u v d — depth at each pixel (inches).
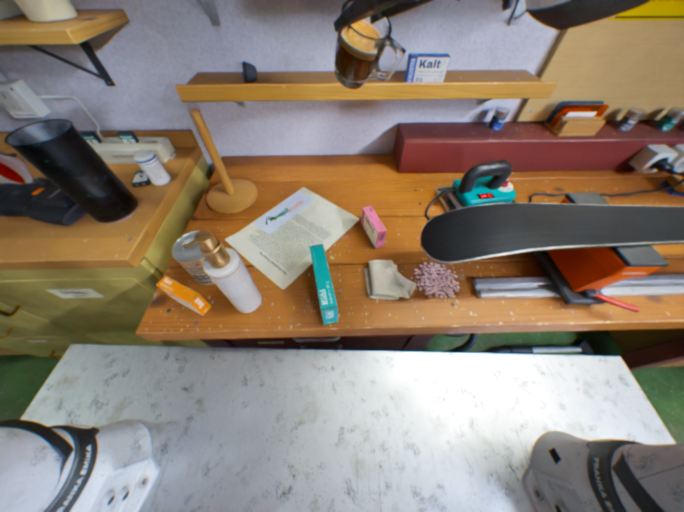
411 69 22.16
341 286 20.74
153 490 16.20
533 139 27.42
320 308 18.18
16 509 10.62
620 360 21.11
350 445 17.62
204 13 21.99
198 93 22.17
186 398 19.39
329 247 23.30
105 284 24.67
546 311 19.38
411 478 16.55
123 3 21.37
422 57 21.43
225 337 19.46
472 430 18.15
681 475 10.09
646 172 28.88
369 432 18.07
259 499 15.94
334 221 25.33
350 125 30.26
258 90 22.09
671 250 23.08
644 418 18.59
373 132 31.03
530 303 19.79
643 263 14.99
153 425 18.33
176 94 27.11
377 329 18.78
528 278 20.66
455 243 16.76
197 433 18.04
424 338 27.08
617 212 17.21
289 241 23.72
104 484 14.00
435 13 22.34
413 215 25.97
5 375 47.31
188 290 18.03
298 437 17.89
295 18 22.39
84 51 23.73
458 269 21.79
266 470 16.80
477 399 19.35
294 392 19.65
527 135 27.96
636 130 28.66
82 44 23.30
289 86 21.89
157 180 25.86
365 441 17.75
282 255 22.69
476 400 19.31
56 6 17.88
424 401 19.27
